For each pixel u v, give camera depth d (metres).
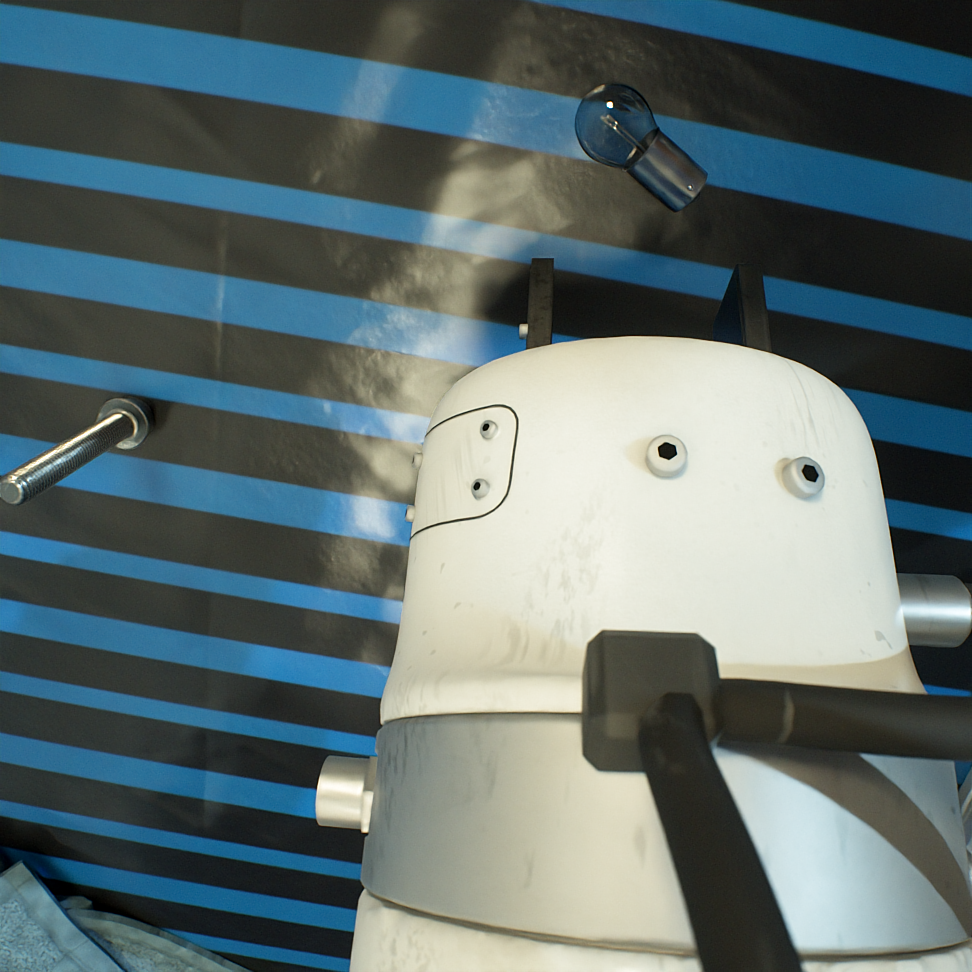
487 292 0.251
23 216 0.246
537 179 0.238
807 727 0.063
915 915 0.067
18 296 0.255
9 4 0.223
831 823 0.068
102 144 0.237
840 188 0.236
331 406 0.267
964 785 0.317
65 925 0.344
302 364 0.262
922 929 0.067
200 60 0.228
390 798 0.086
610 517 0.093
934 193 0.236
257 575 0.292
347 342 0.258
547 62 0.226
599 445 0.098
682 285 0.249
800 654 0.085
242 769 0.327
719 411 0.099
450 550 0.102
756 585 0.089
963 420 0.262
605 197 0.239
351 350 0.259
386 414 0.267
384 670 0.306
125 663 0.309
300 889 0.353
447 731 0.081
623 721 0.063
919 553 0.281
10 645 0.308
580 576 0.091
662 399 0.100
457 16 0.222
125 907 0.362
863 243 0.242
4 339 0.261
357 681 0.309
